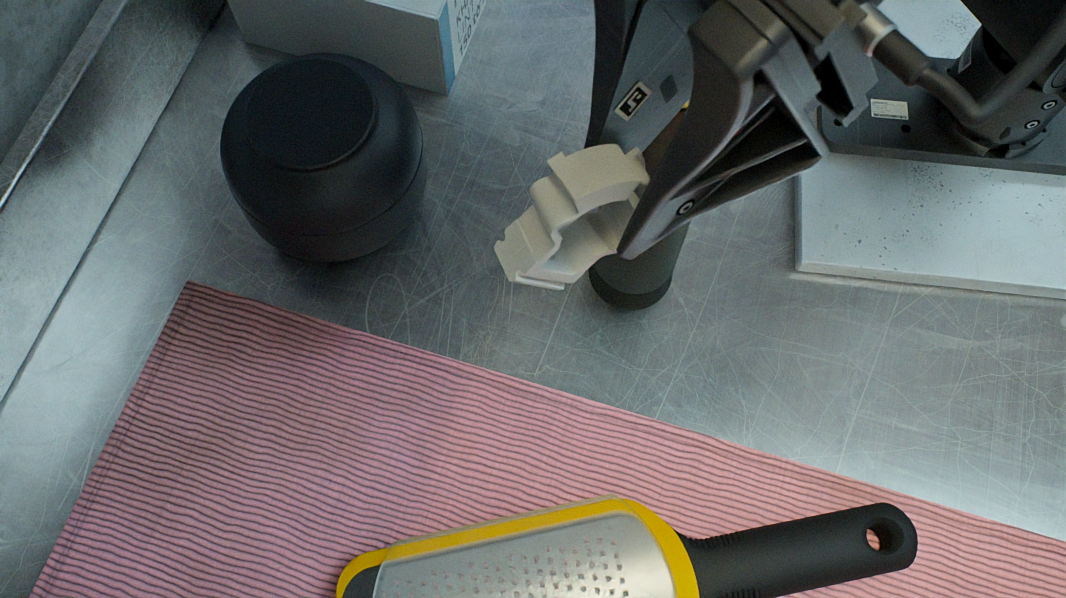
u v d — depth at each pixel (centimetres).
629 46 28.4
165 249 52.8
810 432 48.5
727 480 47.2
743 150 30.0
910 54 25.2
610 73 29.6
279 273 52.2
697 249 52.8
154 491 46.8
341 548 45.7
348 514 46.4
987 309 51.4
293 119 46.2
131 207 53.9
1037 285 50.7
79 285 51.8
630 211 33.7
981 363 50.1
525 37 58.9
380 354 49.9
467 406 48.7
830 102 29.9
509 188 54.4
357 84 47.1
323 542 45.9
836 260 51.3
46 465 47.7
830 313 51.3
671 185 29.3
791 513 46.5
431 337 50.6
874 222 52.3
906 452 48.1
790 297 51.6
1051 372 49.9
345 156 45.5
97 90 49.6
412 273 52.2
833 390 49.4
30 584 45.3
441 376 49.4
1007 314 51.3
